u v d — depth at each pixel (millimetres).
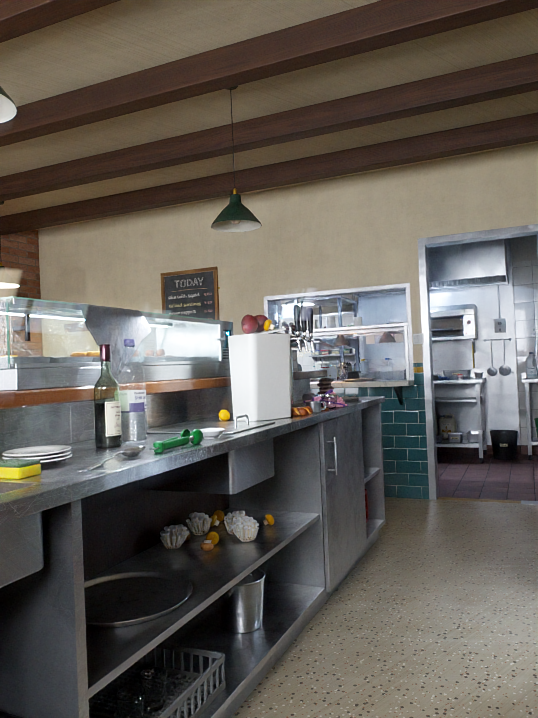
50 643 1220
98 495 1961
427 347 4679
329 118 3507
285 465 2672
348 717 1842
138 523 2151
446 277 6143
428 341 4676
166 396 2348
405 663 2157
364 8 2583
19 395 1525
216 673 1775
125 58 2944
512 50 3023
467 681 2019
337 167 4340
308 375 3536
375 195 4845
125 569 1973
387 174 4804
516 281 6667
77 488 1173
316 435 2612
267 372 2354
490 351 6781
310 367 12975
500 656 2179
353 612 2618
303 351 13040
